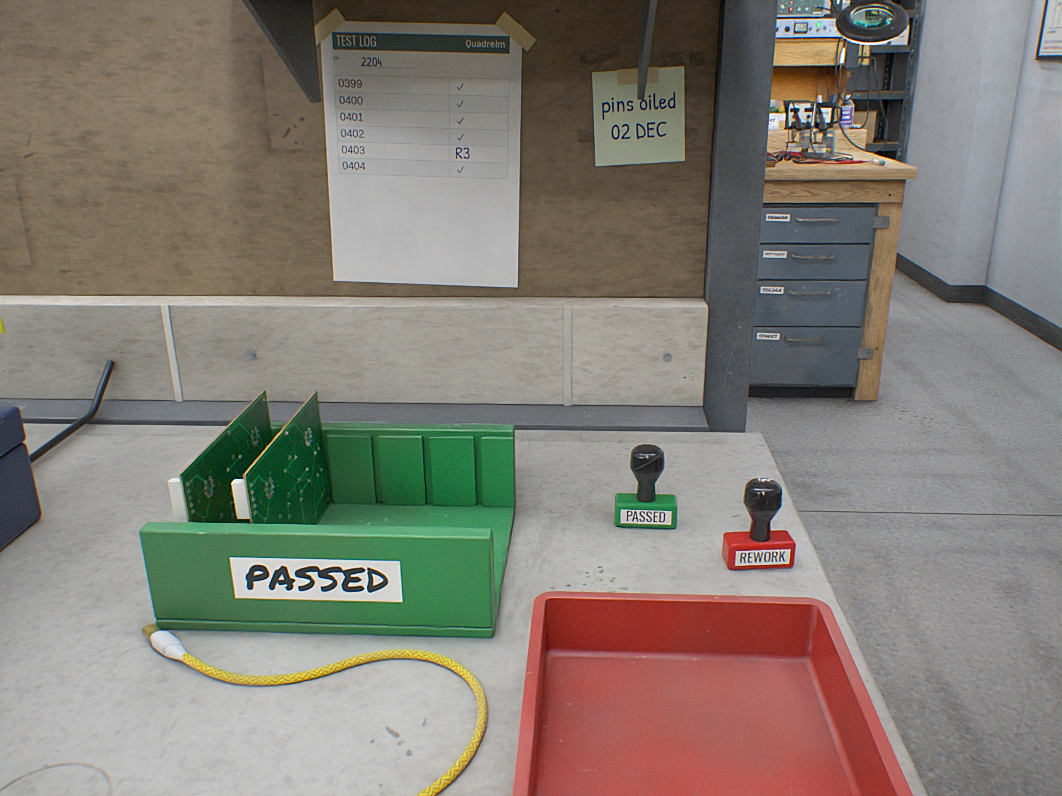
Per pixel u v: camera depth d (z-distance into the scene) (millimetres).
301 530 574
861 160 3293
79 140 947
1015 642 2070
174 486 584
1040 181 4334
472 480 740
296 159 940
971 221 4820
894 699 1890
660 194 929
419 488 746
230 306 962
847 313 3409
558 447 883
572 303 950
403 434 735
